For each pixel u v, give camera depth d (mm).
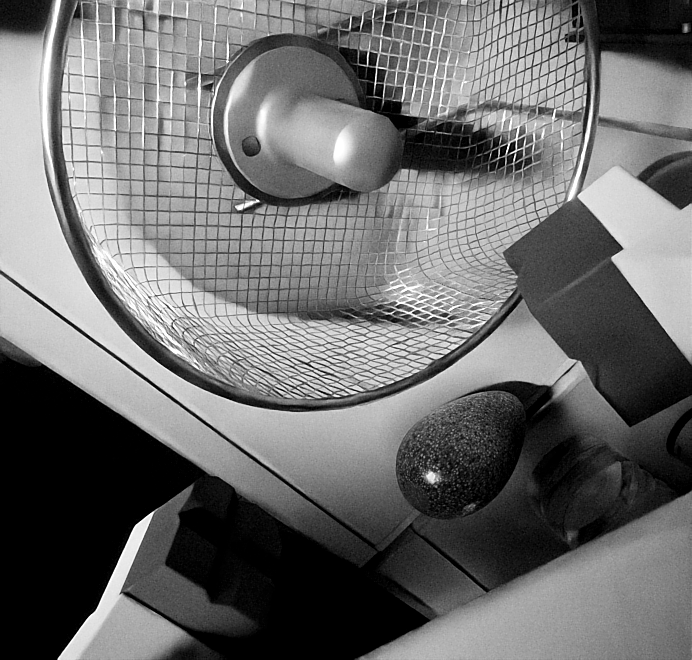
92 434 1233
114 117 246
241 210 290
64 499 1267
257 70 253
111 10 237
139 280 287
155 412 322
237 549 84
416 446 359
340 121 208
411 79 306
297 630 1794
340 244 328
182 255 291
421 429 368
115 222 271
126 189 267
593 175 390
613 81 365
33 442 1184
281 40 256
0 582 1282
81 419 1209
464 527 491
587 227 56
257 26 263
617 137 386
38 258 263
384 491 429
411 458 357
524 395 454
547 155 366
